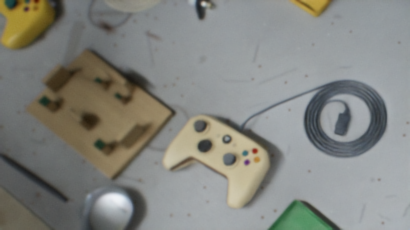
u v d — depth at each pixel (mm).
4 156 1039
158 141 1039
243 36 1098
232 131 996
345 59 1072
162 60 1090
